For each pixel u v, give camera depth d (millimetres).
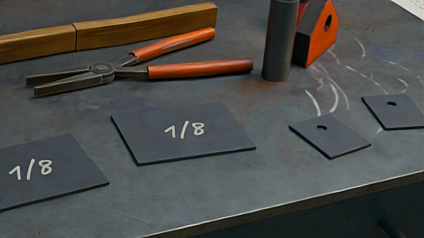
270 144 781
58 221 670
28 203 682
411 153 788
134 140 763
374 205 811
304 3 972
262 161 759
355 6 1041
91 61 879
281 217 765
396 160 777
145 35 921
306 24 893
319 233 796
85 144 758
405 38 981
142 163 737
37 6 973
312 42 894
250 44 937
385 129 815
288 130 803
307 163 762
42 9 967
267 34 860
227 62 873
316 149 781
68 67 866
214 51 918
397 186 812
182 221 682
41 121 782
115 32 902
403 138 808
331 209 788
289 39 855
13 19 942
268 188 727
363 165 766
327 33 926
